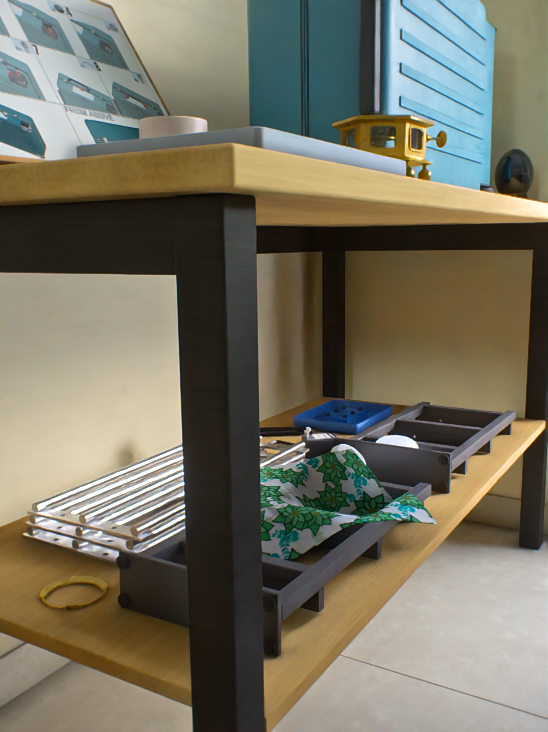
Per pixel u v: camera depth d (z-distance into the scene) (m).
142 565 0.765
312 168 0.539
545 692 1.119
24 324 1.089
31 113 0.801
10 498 1.092
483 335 1.719
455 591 1.444
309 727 1.046
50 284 1.126
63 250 0.594
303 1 1.021
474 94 1.315
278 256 1.706
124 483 1.115
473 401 1.756
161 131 0.822
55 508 1.001
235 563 0.542
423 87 1.094
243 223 0.516
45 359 1.129
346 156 0.653
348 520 0.903
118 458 1.289
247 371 0.536
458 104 1.242
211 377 0.521
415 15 1.046
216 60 1.443
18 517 1.108
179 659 0.689
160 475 1.191
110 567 0.887
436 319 1.772
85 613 0.777
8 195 0.559
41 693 1.134
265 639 0.689
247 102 1.547
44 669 1.168
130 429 1.310
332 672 1.179
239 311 0.521
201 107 1.414
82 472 1.216
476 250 1.696
